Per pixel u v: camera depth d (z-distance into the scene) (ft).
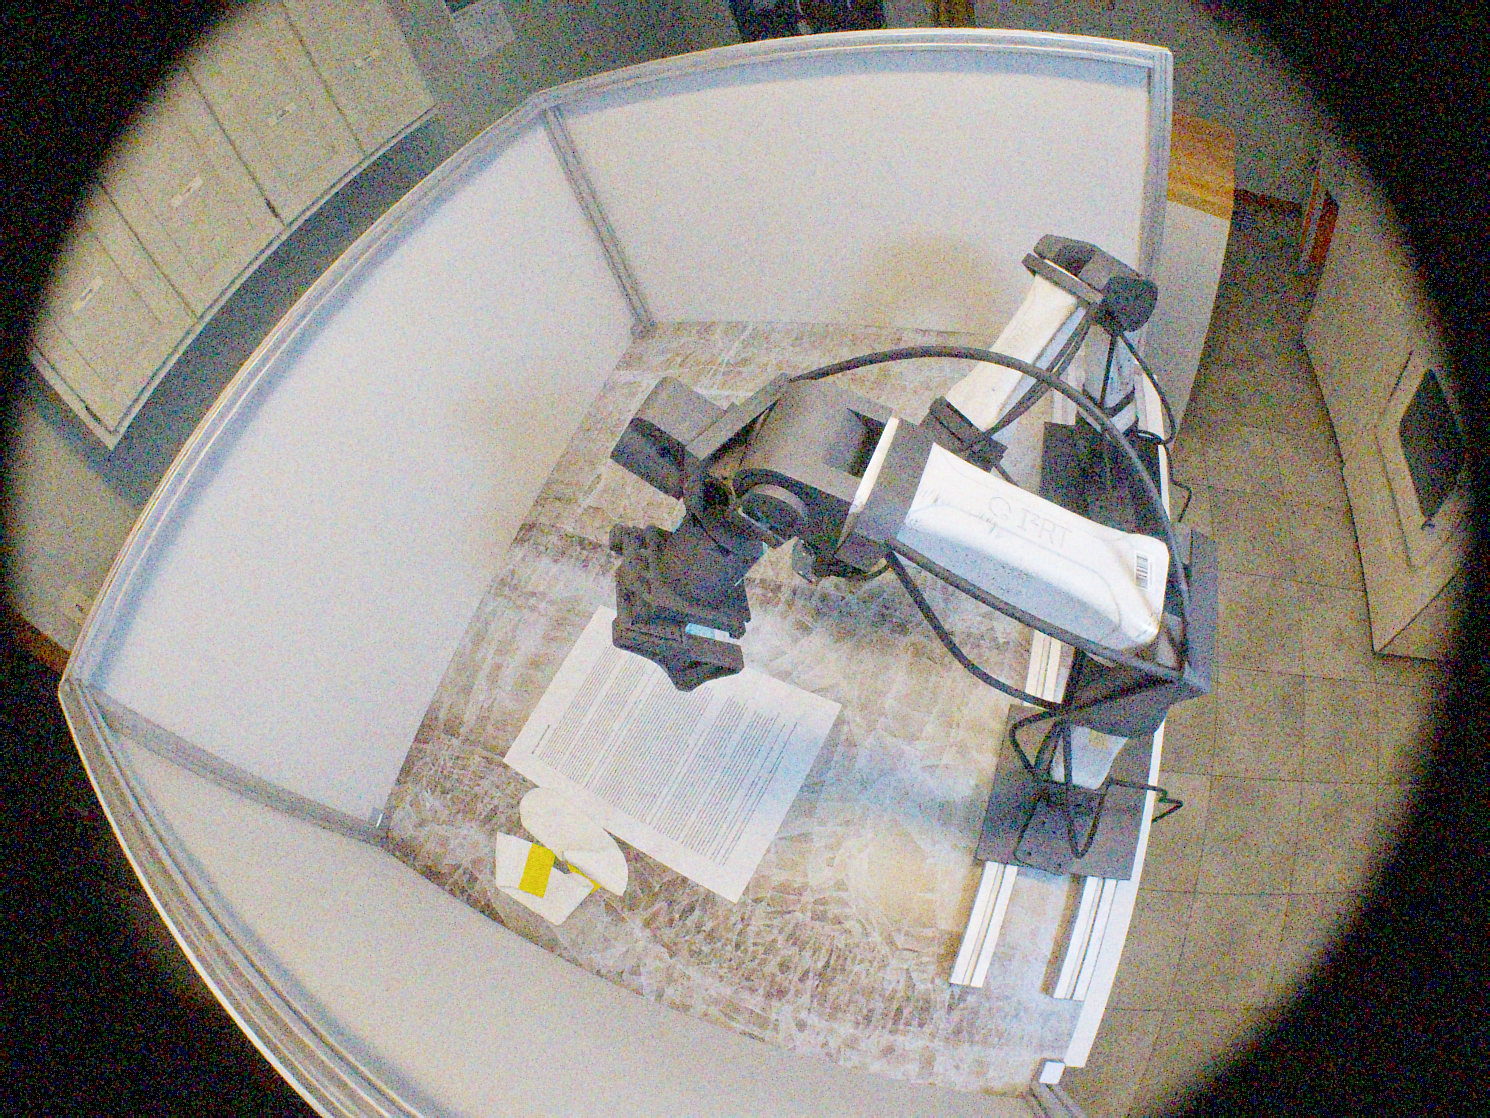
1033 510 1.048
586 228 3.959
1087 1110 2.810
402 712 3.139
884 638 2.895
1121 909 1.923
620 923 2.430
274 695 2.375
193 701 1.964
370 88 3.661
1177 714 4.435
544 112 3.264
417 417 3.030
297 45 2.892
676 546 1.456
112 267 2.274
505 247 3.346
